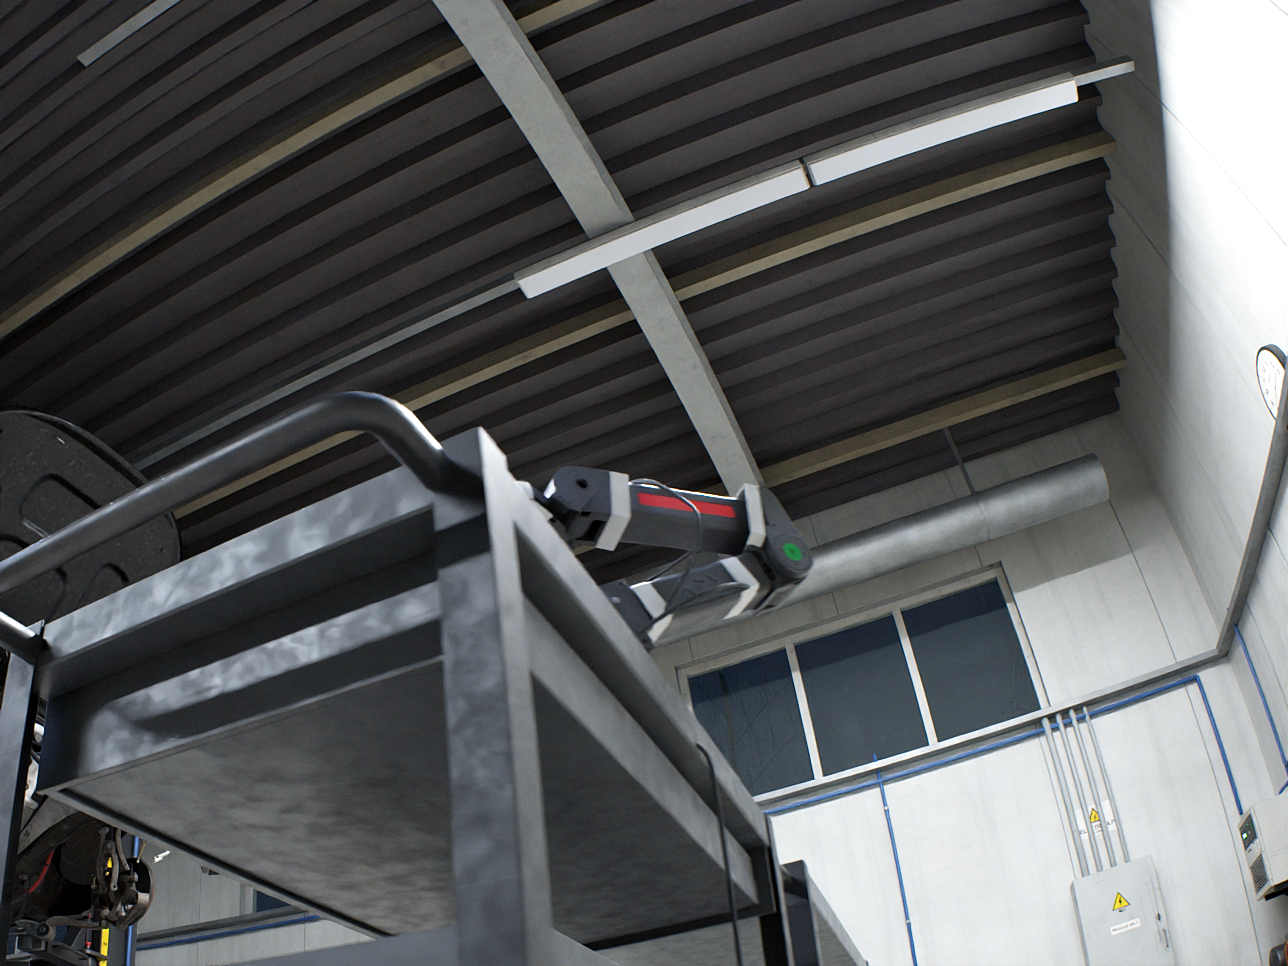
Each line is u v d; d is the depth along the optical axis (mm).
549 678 720
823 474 6805
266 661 752
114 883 4550
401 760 810
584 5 3828
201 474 658
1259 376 3289
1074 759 5398
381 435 625
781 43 4059
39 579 4952
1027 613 5960
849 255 5084
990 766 5740
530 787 561
